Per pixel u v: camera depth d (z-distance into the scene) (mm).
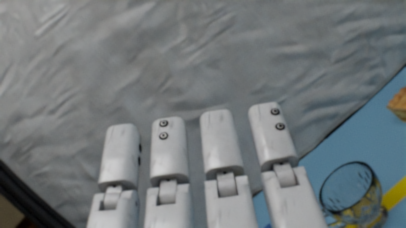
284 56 526
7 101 537
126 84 537
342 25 504
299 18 503
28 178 592
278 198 91
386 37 513
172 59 519
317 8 496
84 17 502
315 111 556
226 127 117
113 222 91
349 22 502
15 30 501
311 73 536
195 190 597
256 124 117
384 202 352
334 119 562
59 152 571
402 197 335
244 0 498
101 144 569
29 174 589
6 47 510
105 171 109
